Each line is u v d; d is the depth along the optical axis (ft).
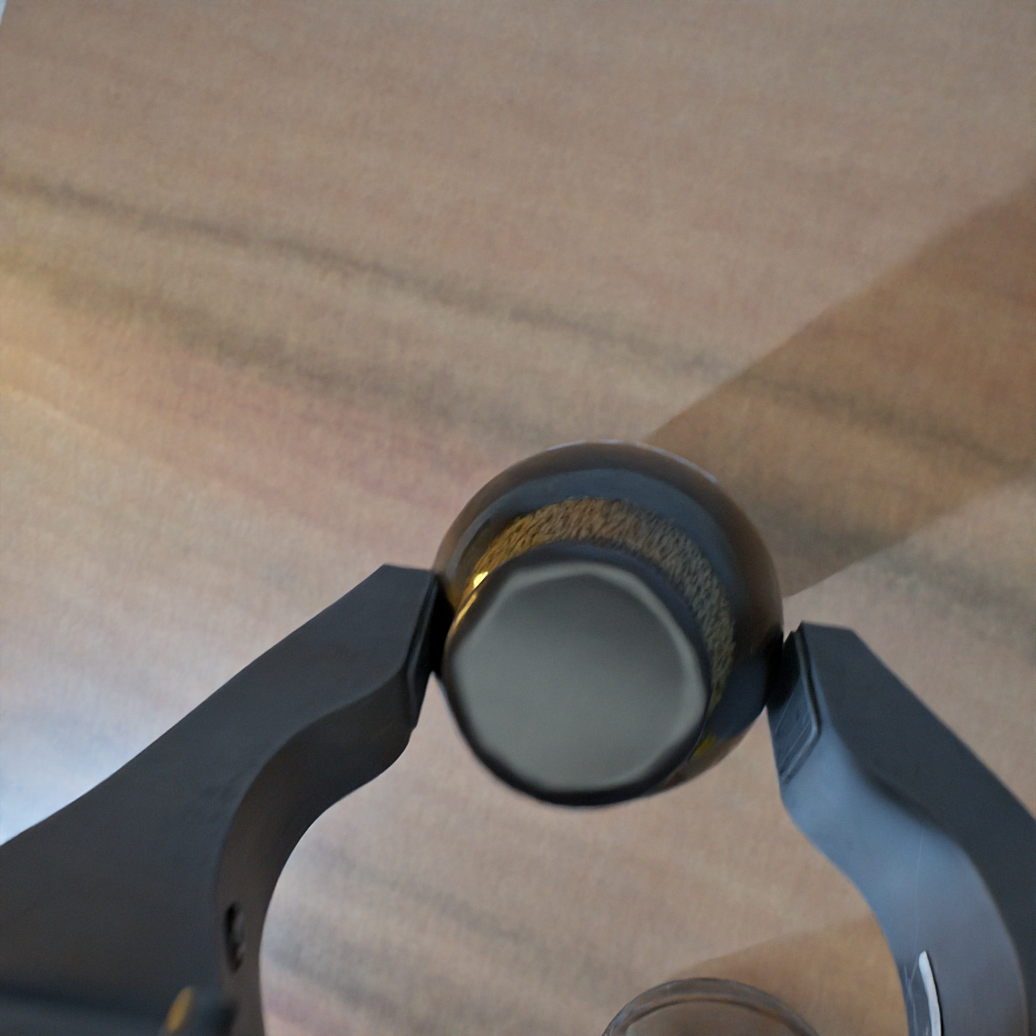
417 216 0.725
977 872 0.253
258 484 0.757
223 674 0.766
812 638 0.344
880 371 0.648
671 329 0.681
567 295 0.699
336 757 0.306
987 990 0.240
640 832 0.688
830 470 0.656
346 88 0.739
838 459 0.655
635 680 0.239
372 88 0.734
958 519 0.637
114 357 0.788
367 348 0.735
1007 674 0.630
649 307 0.685
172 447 0.776
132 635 0.785
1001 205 0.629
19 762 0.812
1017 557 0.628
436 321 0.722
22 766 0.811
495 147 0.711
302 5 0.747
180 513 0.774
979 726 0.634
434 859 0.724
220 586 0.766
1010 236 0.628
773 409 0.665
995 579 0.631
